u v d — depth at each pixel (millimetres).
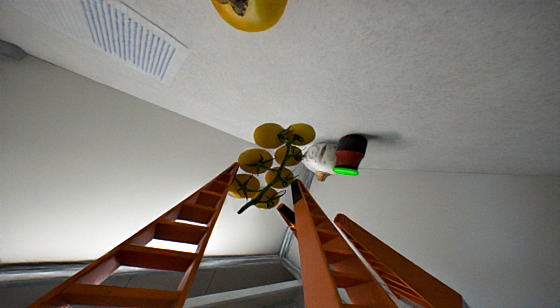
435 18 158
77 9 250
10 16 304
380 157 587
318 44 213
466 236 470
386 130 389
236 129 666
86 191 490
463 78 212
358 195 759
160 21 236
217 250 701
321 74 263
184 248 630
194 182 663
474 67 195
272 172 152
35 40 365
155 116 599
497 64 186
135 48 309
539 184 426
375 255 113
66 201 467
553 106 221
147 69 373
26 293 761
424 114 300
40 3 256
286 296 1577
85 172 491
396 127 366
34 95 444
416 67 213
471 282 426
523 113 245
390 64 217
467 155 417
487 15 147
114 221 522
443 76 216
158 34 261
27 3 262
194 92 431
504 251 414
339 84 276
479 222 466
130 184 549
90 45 334
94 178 501
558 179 410
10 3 271
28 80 440
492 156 392
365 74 243
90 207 493
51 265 441
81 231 480
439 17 156
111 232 516
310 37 207
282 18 192
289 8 180
